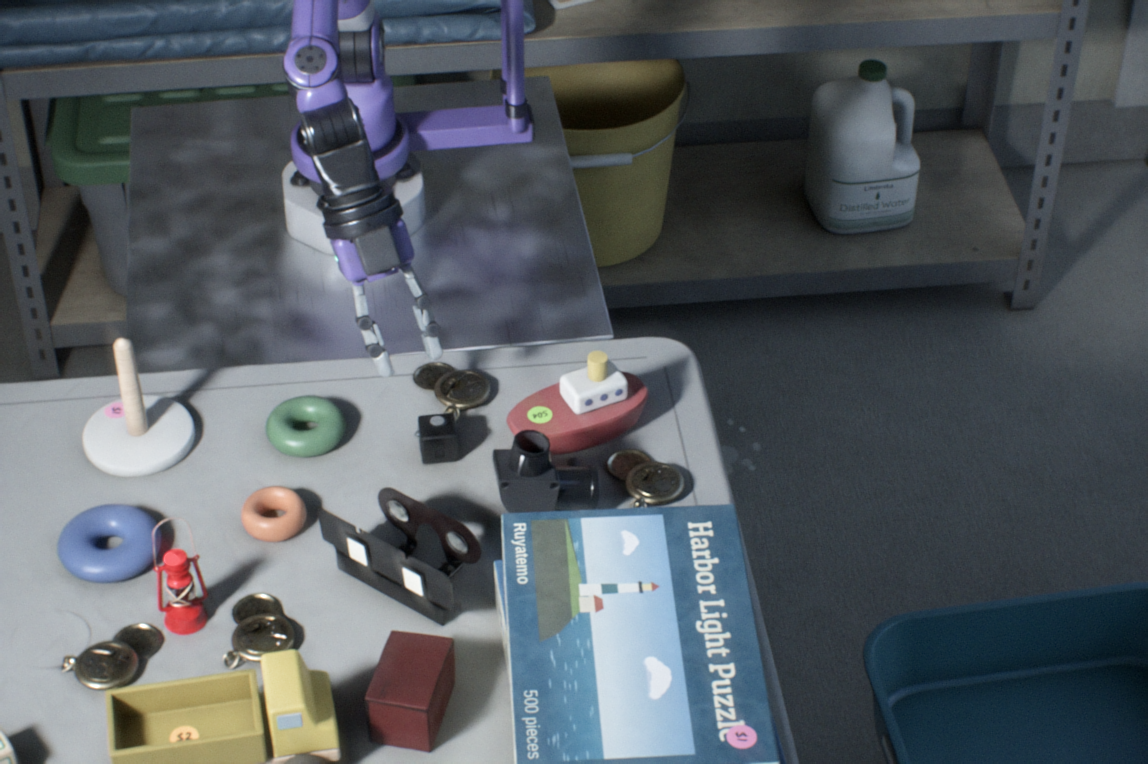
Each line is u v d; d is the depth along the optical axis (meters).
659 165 3.100
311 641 1.756
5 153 2.868
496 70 3.118
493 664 1.739
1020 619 2.340
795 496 2.958
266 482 1.898
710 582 1.685
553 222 2.245
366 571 1.793
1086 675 2.383
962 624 2.329
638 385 1.944
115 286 3.103
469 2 2.802
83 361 3.165
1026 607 2.331
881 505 2.946
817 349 3.195
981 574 2.848
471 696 1.713
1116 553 2.878
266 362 2.073
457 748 1.673
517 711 1.585
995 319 3.251
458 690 1.718
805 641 2.757
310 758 1.620
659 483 1.882
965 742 2.311
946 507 2.943
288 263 2.190
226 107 2.404
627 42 2.874
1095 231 3.421
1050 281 3.323
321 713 1.622
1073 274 3.336
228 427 1.952
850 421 3.075
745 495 2.959
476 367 2.017
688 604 1.667
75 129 2.971
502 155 2.336
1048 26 2.936
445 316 2.127
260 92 3.047
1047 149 3.071
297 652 1.635
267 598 1.789
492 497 1.885
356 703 1.707
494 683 1.724
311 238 2.201
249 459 1.920
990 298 3.290
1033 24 2.931
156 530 1.825
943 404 3.104
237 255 2.200
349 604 1.788
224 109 2.401
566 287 2.163
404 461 1.919
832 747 2.625
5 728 1.684
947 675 2.368
